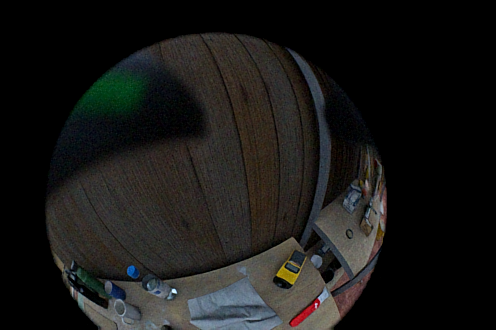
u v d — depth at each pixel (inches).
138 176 8.53
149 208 10.24
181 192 10.18
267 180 11.46
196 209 11.45
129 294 12.71
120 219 9.98
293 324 5.30
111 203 8.84
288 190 12.80
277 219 14.94
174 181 9.52
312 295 7.78
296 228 17.98
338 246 9.23
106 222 9.49
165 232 12.09
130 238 11.47
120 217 9.88
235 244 15.57
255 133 8.69
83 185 6.49
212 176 9.99
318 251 22.59
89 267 13.31
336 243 9.78
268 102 7.22
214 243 14.63
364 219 6.98
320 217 14.63
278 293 10.49
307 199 14.82
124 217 10.04
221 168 9.84
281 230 16.77
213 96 6.49
